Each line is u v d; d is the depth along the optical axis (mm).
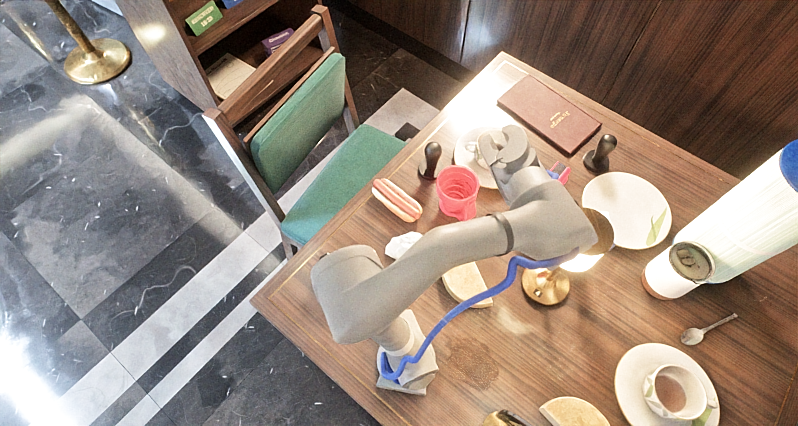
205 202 1844
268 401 1485
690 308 888
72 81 2152
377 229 962
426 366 699
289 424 1453
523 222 450
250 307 1637
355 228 962
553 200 470
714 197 1013
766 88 1333
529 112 1109
